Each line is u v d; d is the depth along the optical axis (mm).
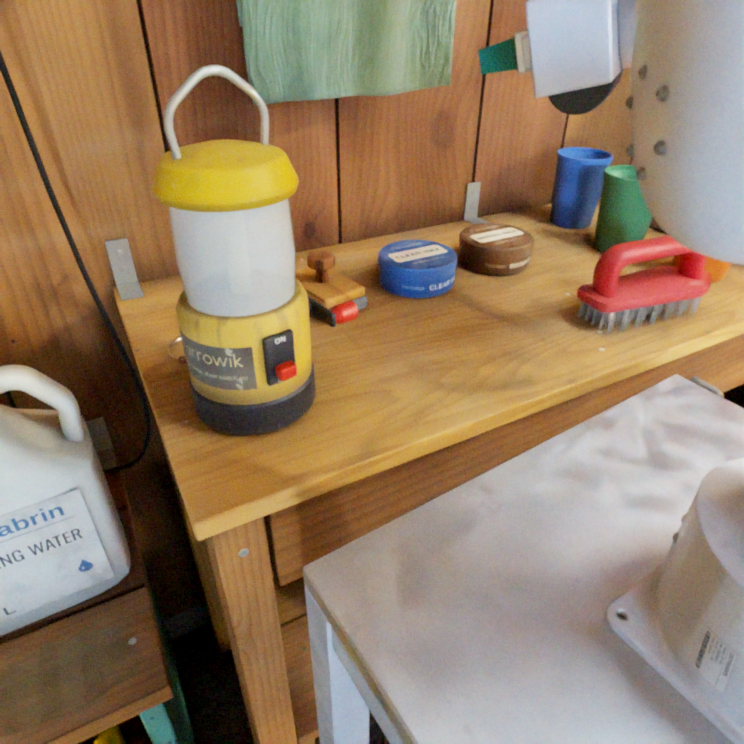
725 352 619
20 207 574
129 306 615
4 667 514
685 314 604
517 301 628
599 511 357
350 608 300
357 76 579
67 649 528
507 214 876
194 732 896
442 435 441
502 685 267
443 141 771
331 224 753
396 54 585
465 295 640
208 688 952
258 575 425
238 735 892
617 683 267
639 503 362
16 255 593
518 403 471
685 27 139
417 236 795
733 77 131
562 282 670
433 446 442
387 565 322
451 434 446
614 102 882
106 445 753
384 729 285
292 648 673
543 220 854
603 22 348
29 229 587
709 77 135
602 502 363
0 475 463
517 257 674
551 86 379
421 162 771
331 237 763
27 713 481
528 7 361
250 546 405
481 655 279
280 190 351
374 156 733
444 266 620
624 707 258
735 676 239
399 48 586
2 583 503
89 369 693
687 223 156
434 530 343
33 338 643
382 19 554
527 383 496
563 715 256
